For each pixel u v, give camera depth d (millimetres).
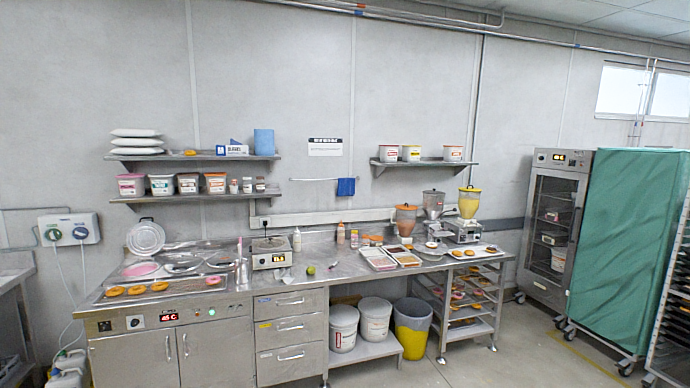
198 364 1846
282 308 1945
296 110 2414
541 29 2976
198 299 1741
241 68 2238
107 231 2174
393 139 2717
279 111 2376
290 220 2522
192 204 2312
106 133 2063
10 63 1849
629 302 2310
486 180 3120
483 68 2861
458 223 2713
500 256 2424
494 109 2986
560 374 2382
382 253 2381
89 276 2193
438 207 2586
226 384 1926
